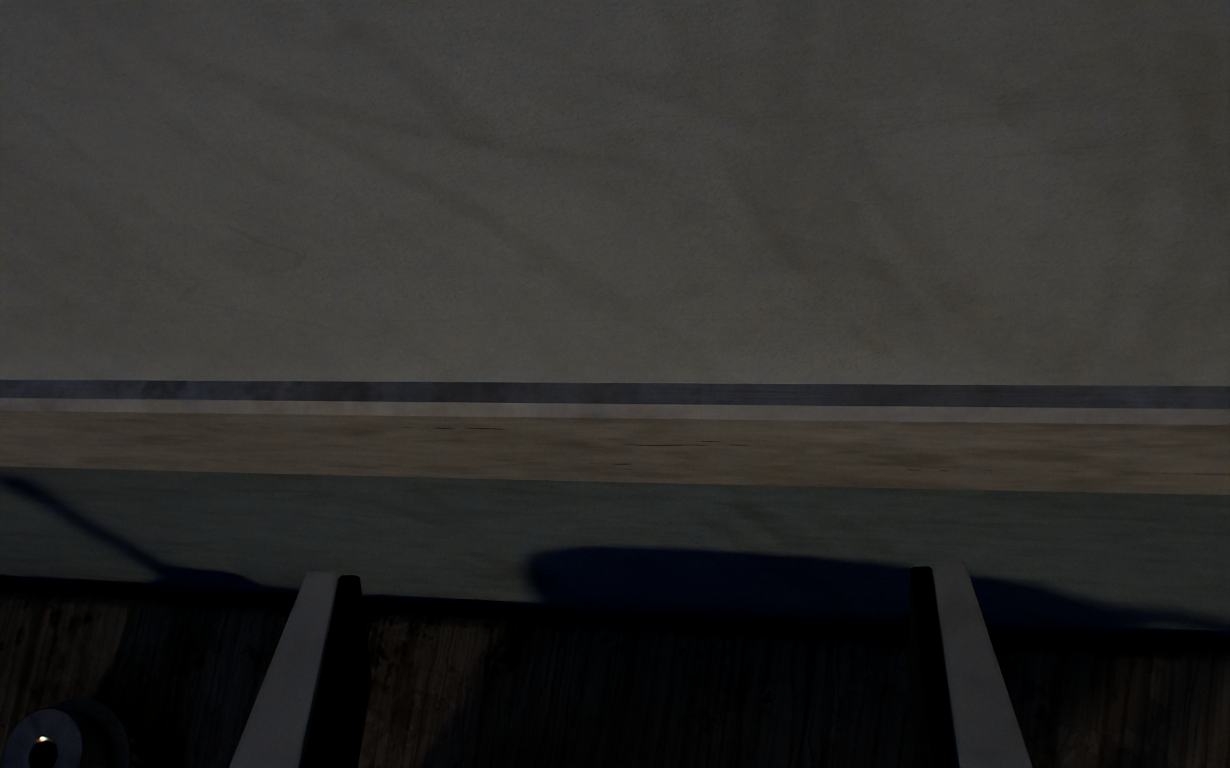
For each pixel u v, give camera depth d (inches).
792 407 17.36
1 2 13.85
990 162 13.74
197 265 17.16
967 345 16.24
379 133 14.69
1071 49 12.42
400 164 15.05
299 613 9.31
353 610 9.38
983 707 8.68
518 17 13.07
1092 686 21.41
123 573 25.65
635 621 24.03
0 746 25.68
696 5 12.65
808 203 14.63
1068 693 21.47
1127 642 22.03
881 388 17.13
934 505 19.36
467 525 21.93
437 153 14.82
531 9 12.97
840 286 15.69
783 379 17.36
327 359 18.51
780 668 22.62
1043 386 16.67
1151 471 17.18
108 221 16.67
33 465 21.60
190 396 19.43
